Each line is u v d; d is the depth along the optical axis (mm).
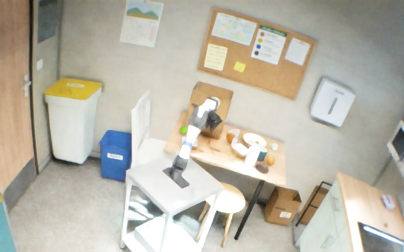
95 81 2611
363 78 2070
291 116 2533
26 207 2705
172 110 2730
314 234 2606
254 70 2289
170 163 2161
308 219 3145
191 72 2422
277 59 2164
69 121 2595
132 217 2865
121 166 2964
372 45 1826
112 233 2716
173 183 2042
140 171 2055
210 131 2489
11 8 1514
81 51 2384
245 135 2591
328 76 2164
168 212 1894
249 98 2500
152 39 2233
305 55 2075
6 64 1772
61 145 2819
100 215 2809
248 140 2613
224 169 3102
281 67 2212
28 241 2499
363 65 1983
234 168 2343
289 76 2254
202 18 2033
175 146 2362
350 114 2357
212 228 2967
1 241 1686
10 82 1931
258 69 2274
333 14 1744
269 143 2670
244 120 2668
